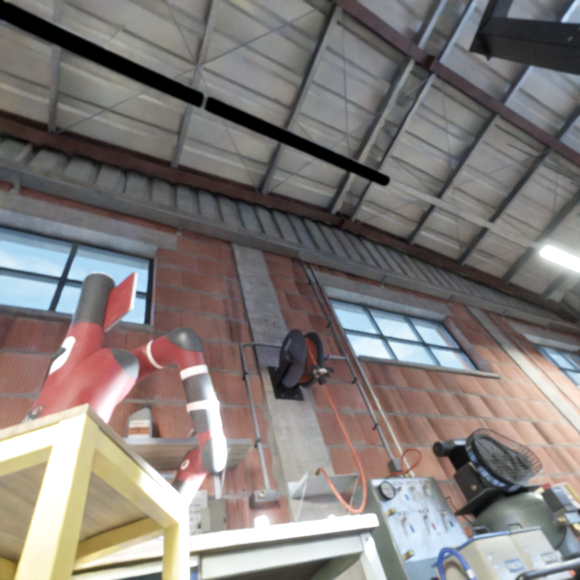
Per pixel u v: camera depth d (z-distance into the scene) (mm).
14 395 1601
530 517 1687
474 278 6682
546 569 1153
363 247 5512
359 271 4146
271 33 3696
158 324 2294
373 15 3738
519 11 4307
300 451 2000
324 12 3770
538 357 4789
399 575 1428
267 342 2588
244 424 2002
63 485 430
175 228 3280
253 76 3885
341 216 5349
